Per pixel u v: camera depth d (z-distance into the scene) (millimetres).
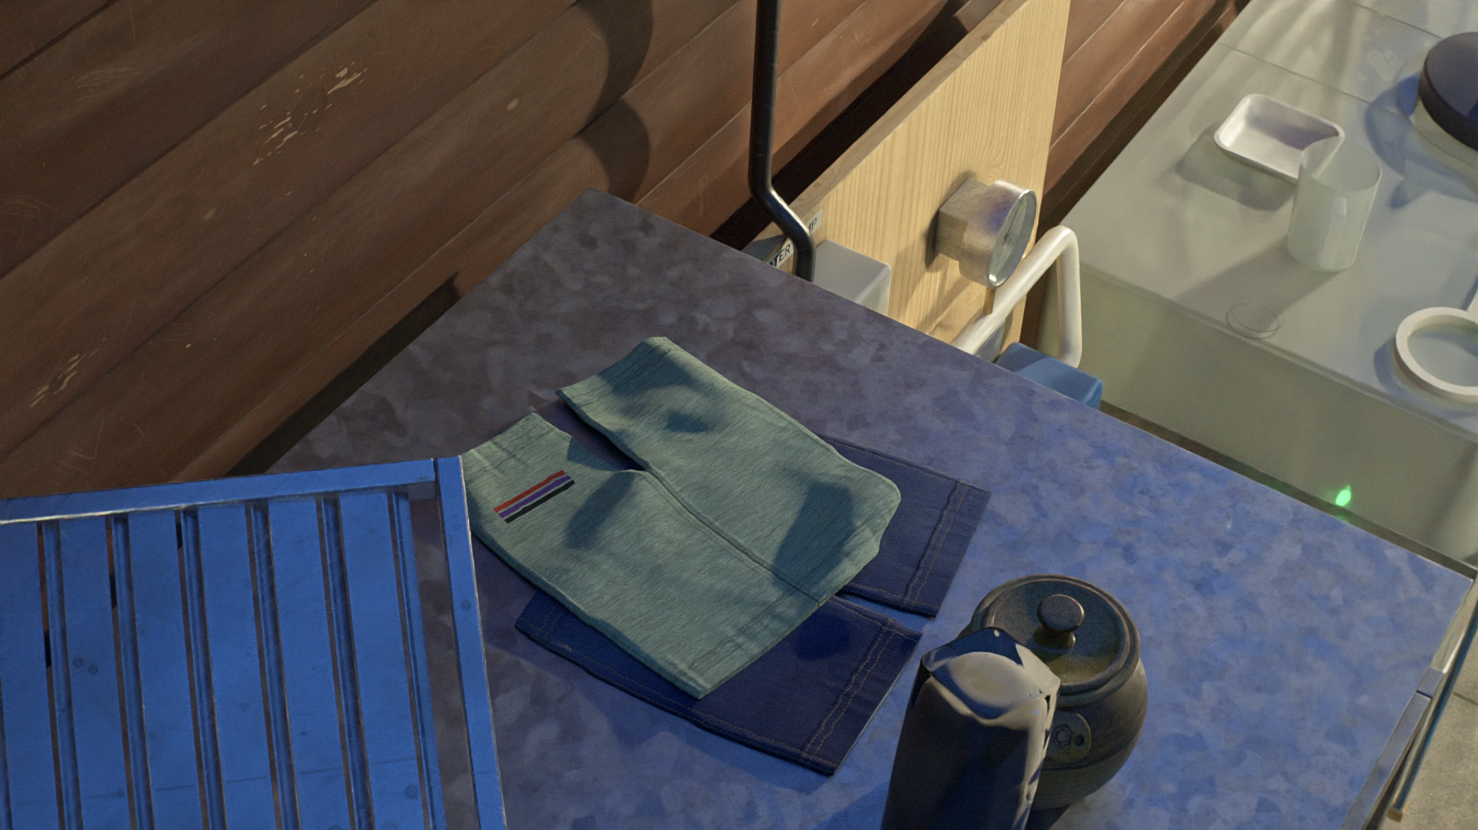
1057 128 2537
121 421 1284
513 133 1532
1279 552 1353
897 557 1338
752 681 1267
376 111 1382
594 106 1621
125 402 1283
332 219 1397
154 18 1171
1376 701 1268
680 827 1194
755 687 1263
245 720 1122
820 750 1231
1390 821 2994
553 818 1196
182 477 1370
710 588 1310
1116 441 1420
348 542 1159
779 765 1227
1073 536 1359
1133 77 2722
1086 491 1387
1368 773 1229
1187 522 1370
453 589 1151
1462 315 2349
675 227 1559
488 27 1453
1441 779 3048
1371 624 1311
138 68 1172
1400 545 2365
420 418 1415
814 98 1934
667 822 1196
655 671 1266
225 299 1334
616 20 1594
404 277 1500
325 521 1164
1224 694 1270
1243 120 2598
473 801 1136
